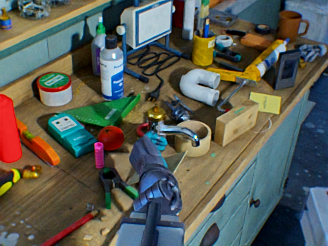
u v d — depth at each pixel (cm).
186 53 160.1
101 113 126.9
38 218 96.9
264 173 166.3
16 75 128.9
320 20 283.4
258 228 191.8
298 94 141.0
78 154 112.6
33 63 132.8
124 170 110.0
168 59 156.0
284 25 166.1
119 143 113.4
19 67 128.8
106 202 98.8
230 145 119.2
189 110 130.3
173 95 132.8
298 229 213.9
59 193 103.1
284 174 198.9
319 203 42.0
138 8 136.3
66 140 114.4
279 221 217.5
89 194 103.1
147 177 86.7
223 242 148.3
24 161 111.4
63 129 117.3
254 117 124.0
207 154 116.0
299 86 144.6
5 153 108.9
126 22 139.5
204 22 147.3
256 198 170.0
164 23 148.2
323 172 247.0
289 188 236.0
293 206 225.8
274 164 175.7
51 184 105.3
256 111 123.3
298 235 211.0
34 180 106.2
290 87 144.0
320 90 315.6
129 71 145.7
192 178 108.6
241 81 140.8
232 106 134.1
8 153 109.0
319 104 301.3
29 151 114.5
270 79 147.5
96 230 94.8
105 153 114.9
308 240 43.3
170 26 151.6
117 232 92.5
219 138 118.1
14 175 103.4
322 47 159.0
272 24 305.1
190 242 119.3
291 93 141.3
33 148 113.4
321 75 332.7
